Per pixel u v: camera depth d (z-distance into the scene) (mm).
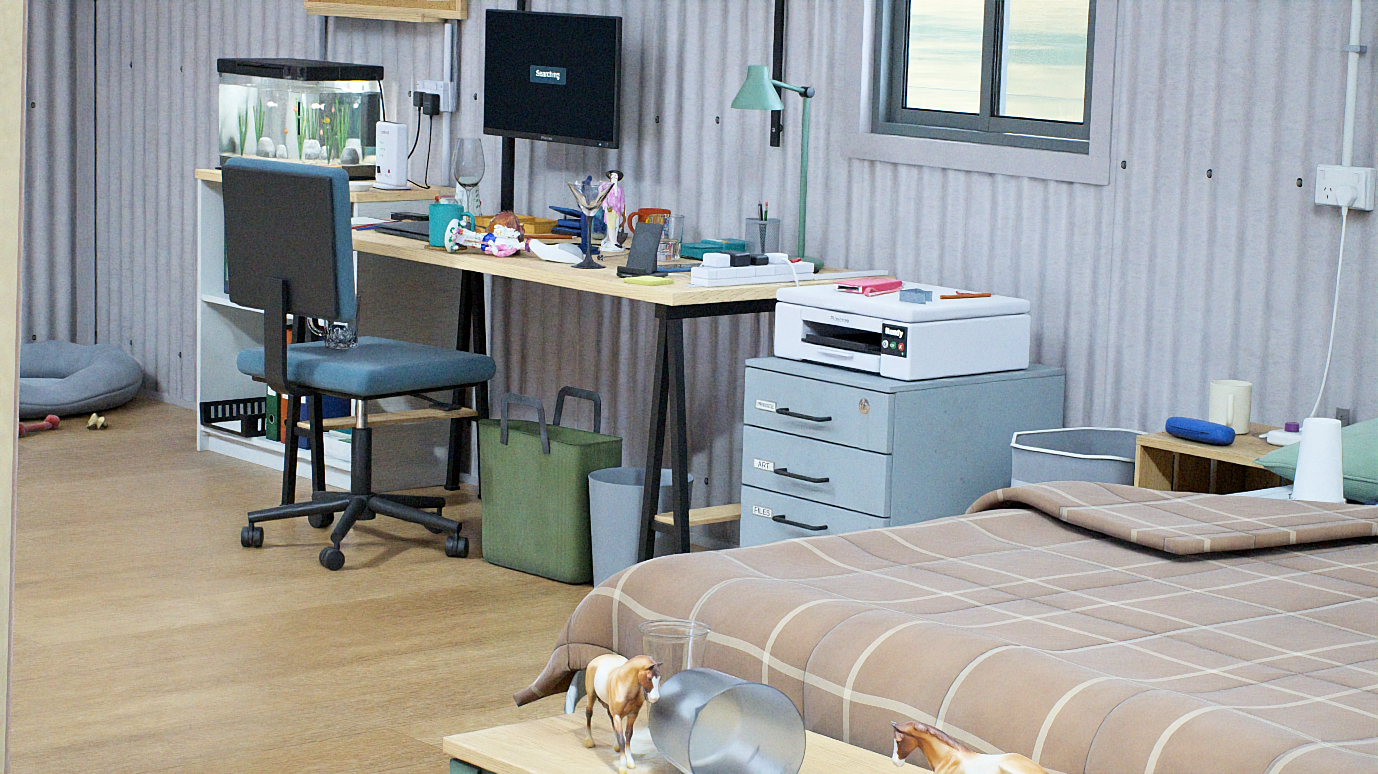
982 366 6055
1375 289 5620
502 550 6870
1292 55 5728
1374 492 4930
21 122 3644
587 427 7543
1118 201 6114
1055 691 3577
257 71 8017
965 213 6456
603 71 7094
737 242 6868
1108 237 6130
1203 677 3668
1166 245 6015
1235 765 3337
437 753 5306
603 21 7079
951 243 6483
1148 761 3423
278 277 6789
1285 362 5812
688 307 6280
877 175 6639
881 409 5888
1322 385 5666
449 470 7825
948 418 5988
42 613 6294
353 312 6702
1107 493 4683
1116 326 6146
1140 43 6017
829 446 6015
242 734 5393
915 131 6581
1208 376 5946
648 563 4188
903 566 4277
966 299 6097
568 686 4281
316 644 6092
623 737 3575
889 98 6680
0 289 3650
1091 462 5662
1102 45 6091
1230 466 5788
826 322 6089
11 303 3664
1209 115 5913
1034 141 6306
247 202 6815
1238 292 5874
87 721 5450
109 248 9350
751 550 4283
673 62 7172
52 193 9358
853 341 6025
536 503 6762
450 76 7849
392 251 6939
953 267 6489
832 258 6779
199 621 6264
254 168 6785
